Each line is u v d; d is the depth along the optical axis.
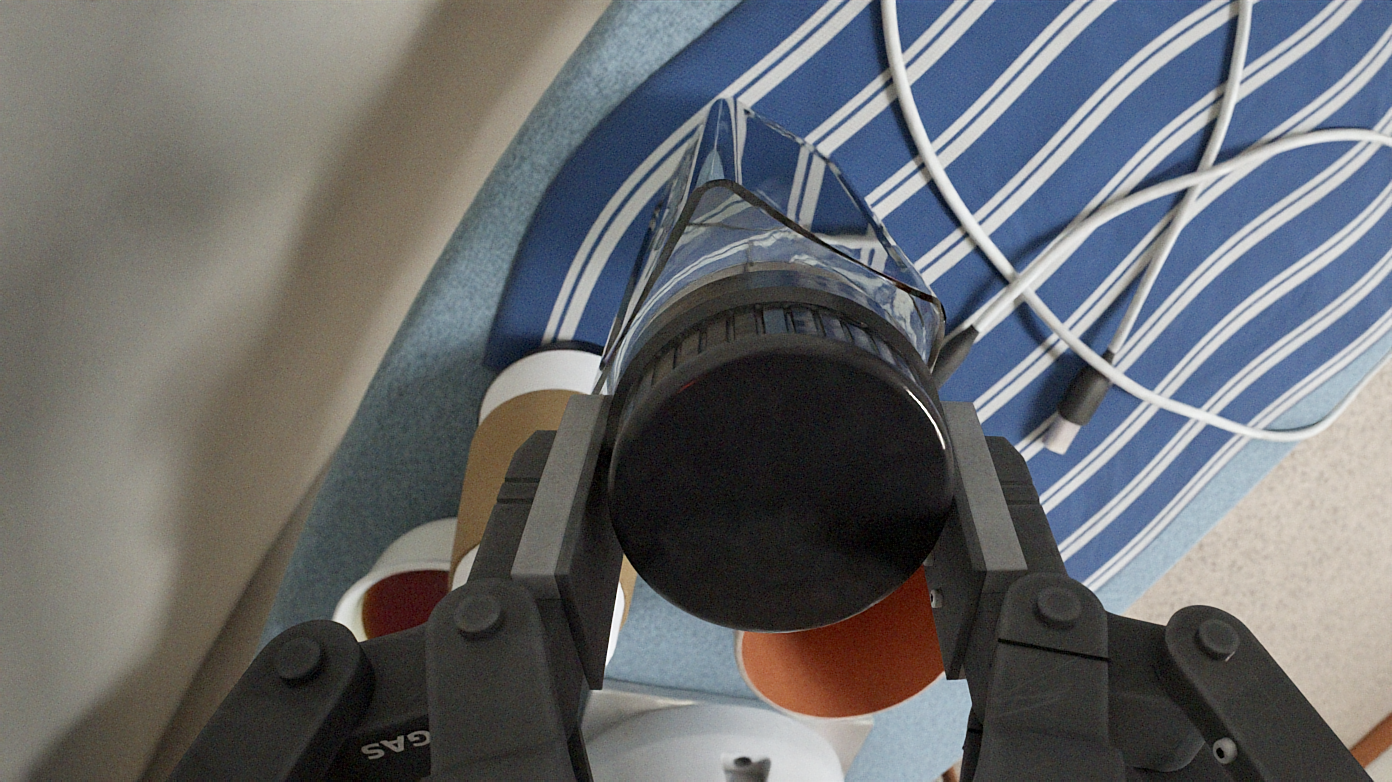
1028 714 0.074
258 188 0.176
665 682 0.335
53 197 0.085
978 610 0.093
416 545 0.216
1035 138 0.253
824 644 0.295
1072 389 0.308
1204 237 0.297
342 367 0.505
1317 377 0.360
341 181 0.252
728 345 0.077
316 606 0.254
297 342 0.327
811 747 0.358
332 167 0.231
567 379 0.216
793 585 0.095
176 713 0.422
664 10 0.195
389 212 0.368
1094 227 0.274
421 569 0.205
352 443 0.230
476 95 0.390
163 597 0.281
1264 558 1.886
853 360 0.081
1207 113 0.266
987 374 0.301
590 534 0.087
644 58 0.201
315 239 0.262
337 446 0.738
